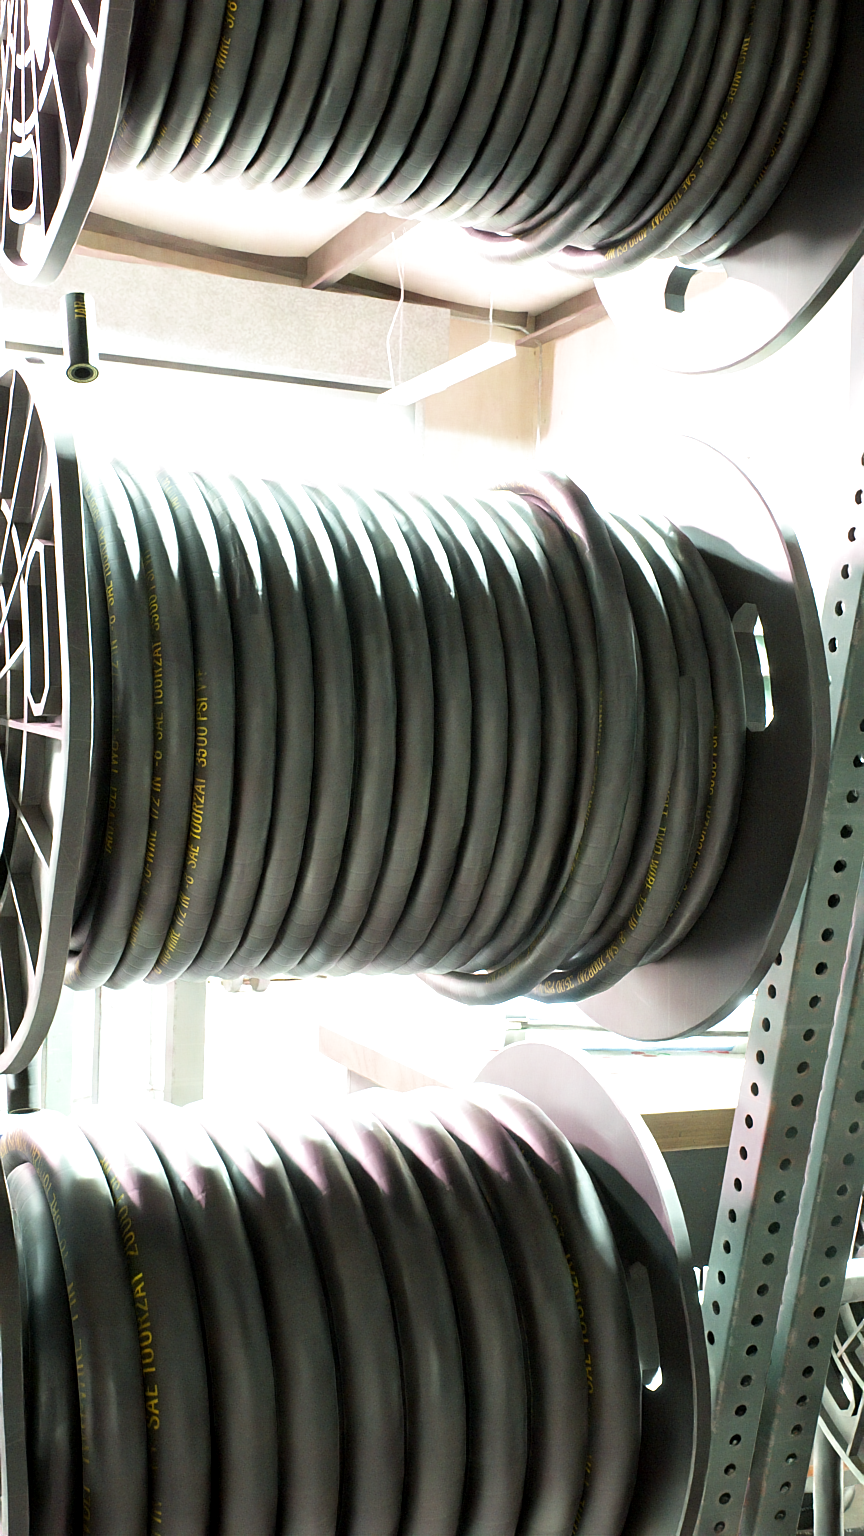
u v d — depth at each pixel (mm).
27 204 989
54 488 853
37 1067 1107
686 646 1036
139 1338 1018
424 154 952
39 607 898
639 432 8736
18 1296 956
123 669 886
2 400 1034
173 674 895
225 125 909
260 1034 6273
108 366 8719
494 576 1005
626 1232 1181
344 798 941
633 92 951
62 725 828
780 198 1040
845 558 1142
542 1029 1817
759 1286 1289
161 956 982
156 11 846
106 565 908
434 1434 1059
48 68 906
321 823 942
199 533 935
